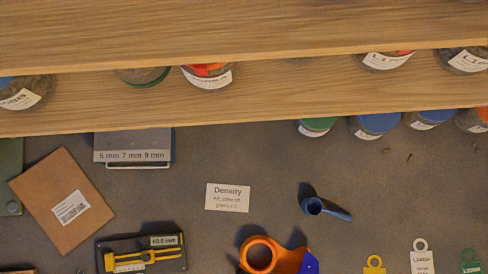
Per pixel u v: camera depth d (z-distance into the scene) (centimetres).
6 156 111.4
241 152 112.8
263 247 109.6
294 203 110.9
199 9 42.2
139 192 111.7
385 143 112.7
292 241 109.7
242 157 112.6
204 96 71.8
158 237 106.7
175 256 107.6
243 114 71.3
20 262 109.7
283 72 72.2
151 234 110.3
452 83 71.6
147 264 107.7
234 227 110.3
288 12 42.0
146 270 107.5
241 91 71.8
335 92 71.6
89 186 111.6
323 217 110.4
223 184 111.7
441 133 112.9
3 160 111.3
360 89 71.7
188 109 71.5
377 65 67.7
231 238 109.9
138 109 71.6
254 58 42.7
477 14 41.8
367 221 110.2
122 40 41.8
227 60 42.7
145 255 104.5
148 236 106.8
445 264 108.6
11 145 111.8
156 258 107.6
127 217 110.9
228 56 41.7
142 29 41.9
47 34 42.0
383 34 41.6
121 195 111.6
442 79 71.8
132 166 112.3
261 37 41.7
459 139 112.7
